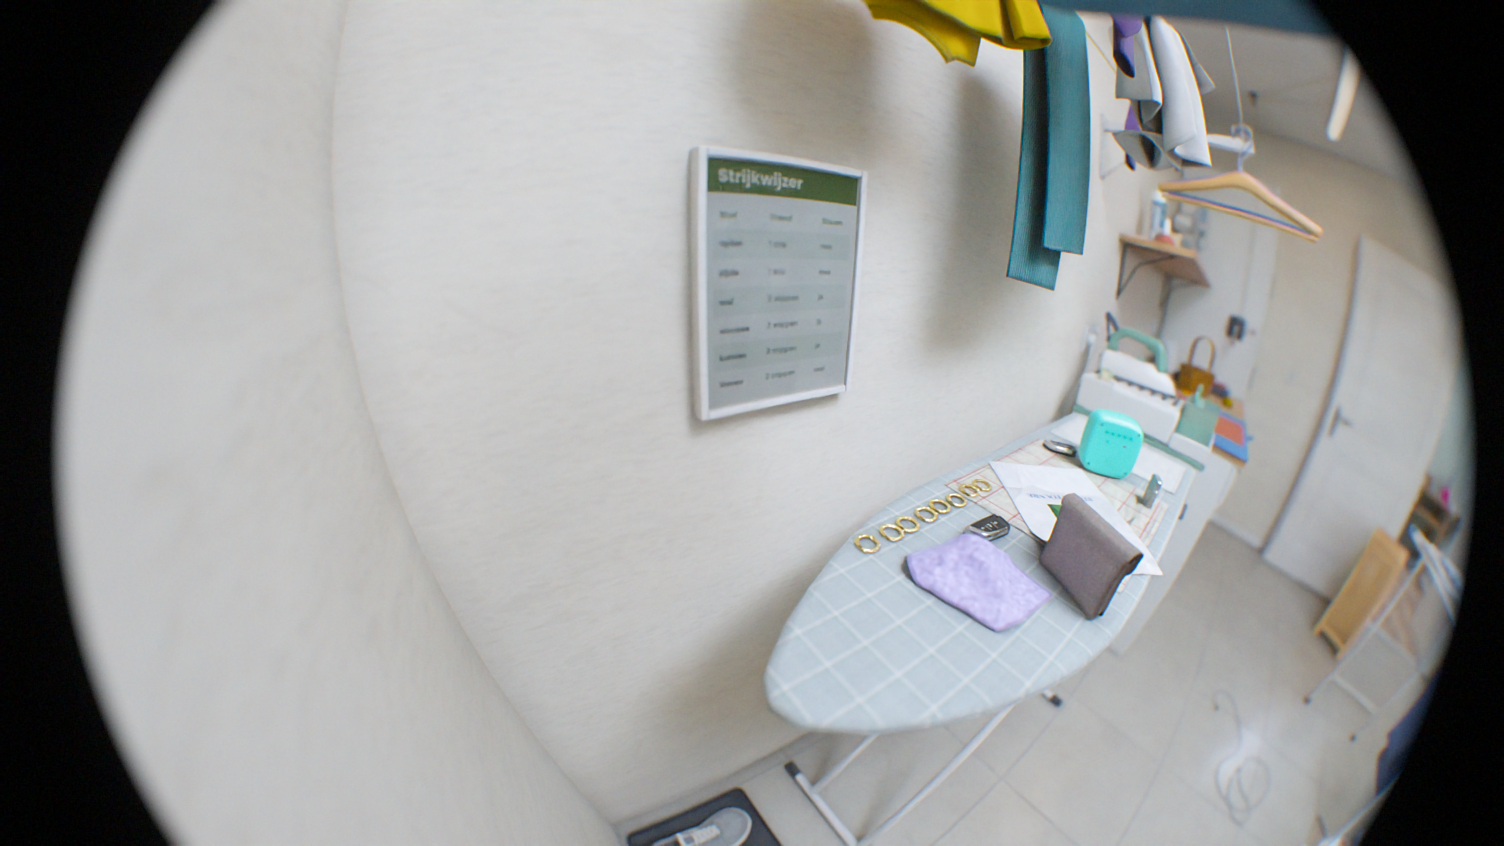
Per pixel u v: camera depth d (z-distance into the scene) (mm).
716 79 339
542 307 361
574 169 319
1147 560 471
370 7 132
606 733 657
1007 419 945
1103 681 1152
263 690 83
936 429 783
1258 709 792
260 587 105
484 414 369
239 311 106
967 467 716
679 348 455
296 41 79
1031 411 1014
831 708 333
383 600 245
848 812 891
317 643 140
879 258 545
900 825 843
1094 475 693
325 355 216
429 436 344
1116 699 1072
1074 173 463
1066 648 366
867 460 706
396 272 271
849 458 679
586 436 439
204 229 66
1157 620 1348
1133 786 771
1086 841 674
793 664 375
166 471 55
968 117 516
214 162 58
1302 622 1039
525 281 342
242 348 112
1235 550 1661
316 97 135
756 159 382
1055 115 388
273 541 126
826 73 387
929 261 597
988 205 618
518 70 247
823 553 749
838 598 452
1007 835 761
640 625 591
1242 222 1133
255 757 59
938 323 665
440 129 237
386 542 285
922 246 577
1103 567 380
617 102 307
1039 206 476
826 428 624
